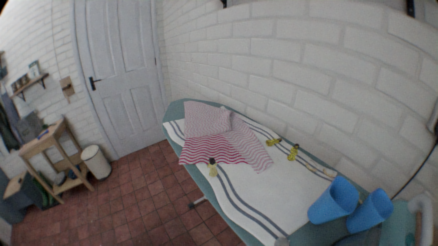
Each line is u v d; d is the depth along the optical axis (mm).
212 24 603
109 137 1317
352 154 303
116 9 771
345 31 210
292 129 475
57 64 596
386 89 176
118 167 1374
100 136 1233
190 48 867
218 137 450
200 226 923
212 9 551
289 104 451
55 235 436
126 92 1258
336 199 195
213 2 523
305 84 374
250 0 382
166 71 1441
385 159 210
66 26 513
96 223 761
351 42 211
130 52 1097
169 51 1226
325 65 299
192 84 1032
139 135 1572
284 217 228
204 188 297
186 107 650
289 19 320
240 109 680
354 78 244
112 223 815
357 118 269
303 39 319
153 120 1619
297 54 355
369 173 259
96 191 1044
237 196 278
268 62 455
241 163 358
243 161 363
